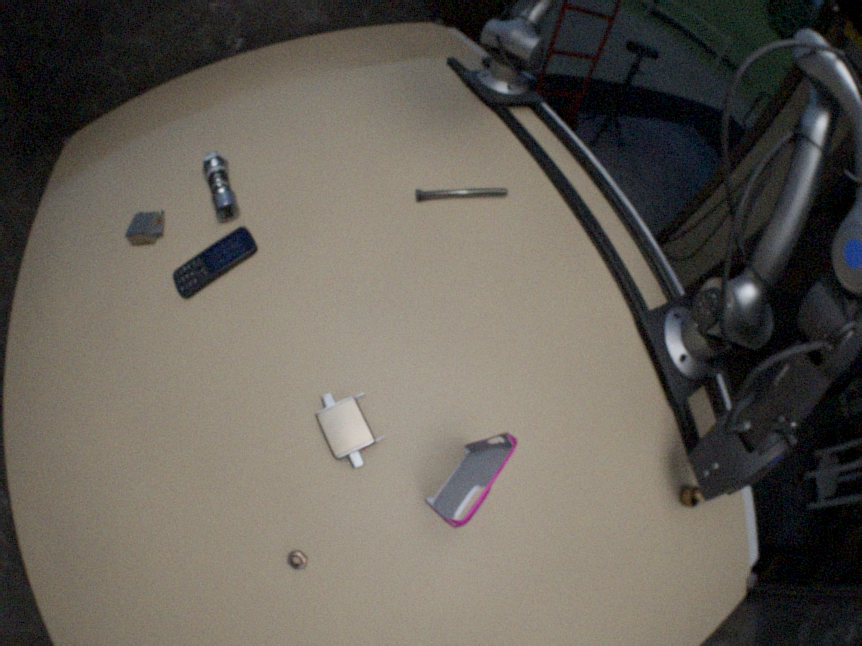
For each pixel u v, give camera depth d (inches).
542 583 11.82
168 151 20.74
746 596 9.28
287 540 12.59
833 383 37.65
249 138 20.66
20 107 14.30
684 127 81.43
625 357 15.38
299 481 13.48
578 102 59.31
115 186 19.78
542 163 19.46
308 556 12.38
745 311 9.47
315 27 26.53
